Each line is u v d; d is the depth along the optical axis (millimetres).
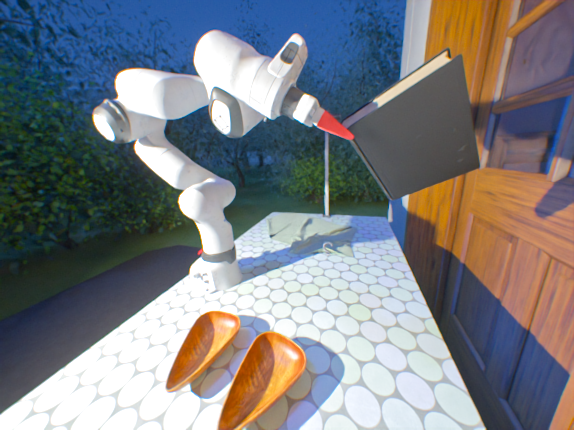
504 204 793
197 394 401
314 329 529
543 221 628
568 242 555
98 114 527
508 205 772
